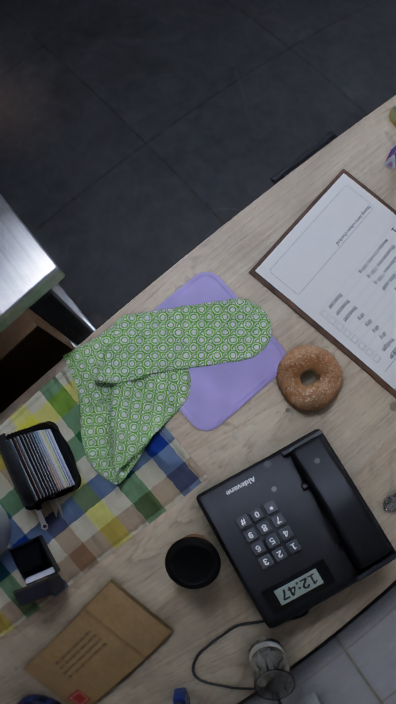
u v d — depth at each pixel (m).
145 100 1.685
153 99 1.686
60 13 1.760
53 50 1.727
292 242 0.819
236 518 0.727
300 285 0.808
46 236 1.610
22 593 0.666
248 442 0.777
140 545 0.753
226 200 1.627
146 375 0.785
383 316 0.801
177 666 0.723
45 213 1.622
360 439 0.777
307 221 0.824
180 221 1.616
